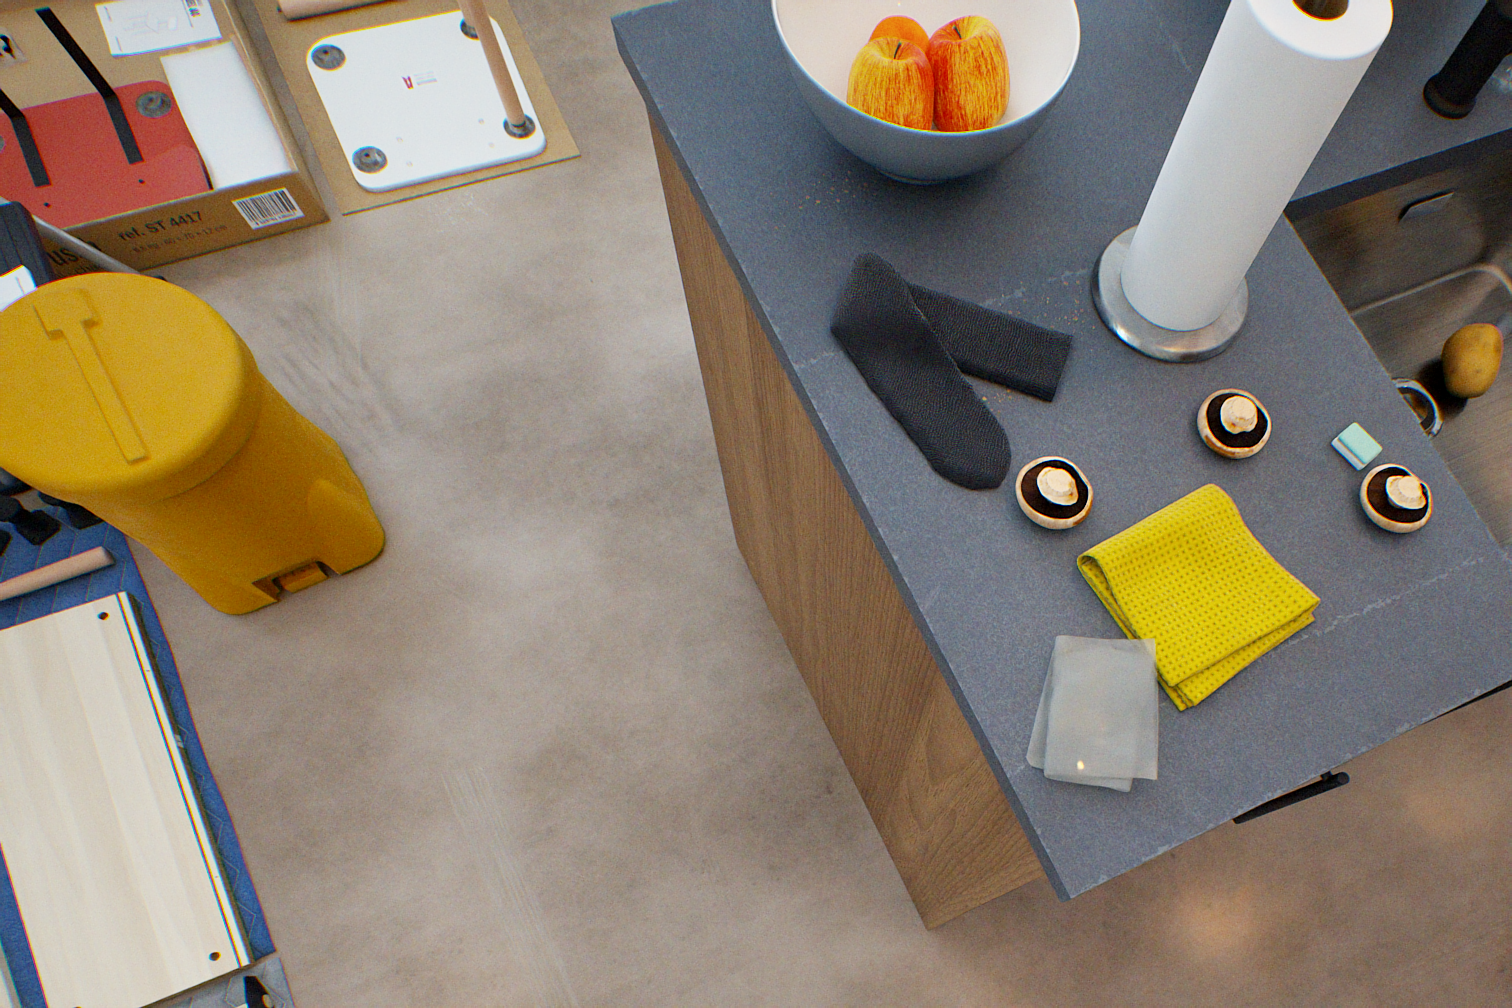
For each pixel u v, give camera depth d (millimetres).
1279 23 515
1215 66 557
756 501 1211
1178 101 804
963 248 740
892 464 687
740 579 1620
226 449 1190
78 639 1438
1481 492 1014
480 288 1693
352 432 1597
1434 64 853
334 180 1704
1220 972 1558
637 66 744
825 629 1143
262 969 1376
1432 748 1707
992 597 671
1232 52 539
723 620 1599
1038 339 718
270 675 1484
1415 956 1607
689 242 894
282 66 1748
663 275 1746
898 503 680
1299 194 796
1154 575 680
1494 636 715
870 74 665
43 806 1376
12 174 1616
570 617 1567
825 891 1510
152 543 1299
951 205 749
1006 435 698
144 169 1632
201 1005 1355
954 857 1006
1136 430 720
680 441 1669
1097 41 809
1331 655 694
